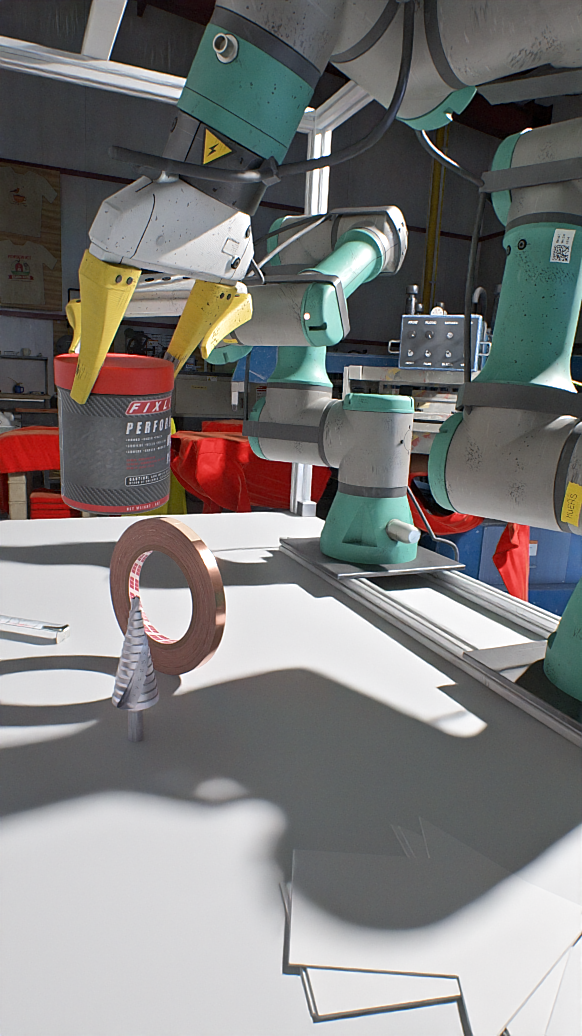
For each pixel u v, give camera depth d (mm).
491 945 280
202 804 369
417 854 335
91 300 345
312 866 321
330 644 610
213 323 450
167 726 451
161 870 318
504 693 516
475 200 10240
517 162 516
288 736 446
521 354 512
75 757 409
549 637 522
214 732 446
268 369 3286
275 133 339
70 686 502
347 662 572
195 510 5877
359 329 9906
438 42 342
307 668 556
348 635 635
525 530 2132
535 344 509
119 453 407
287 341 673
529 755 437
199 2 7071
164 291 545
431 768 416
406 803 379
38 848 328
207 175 305
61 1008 245
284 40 313
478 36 328
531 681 490
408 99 384
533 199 506
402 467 809
